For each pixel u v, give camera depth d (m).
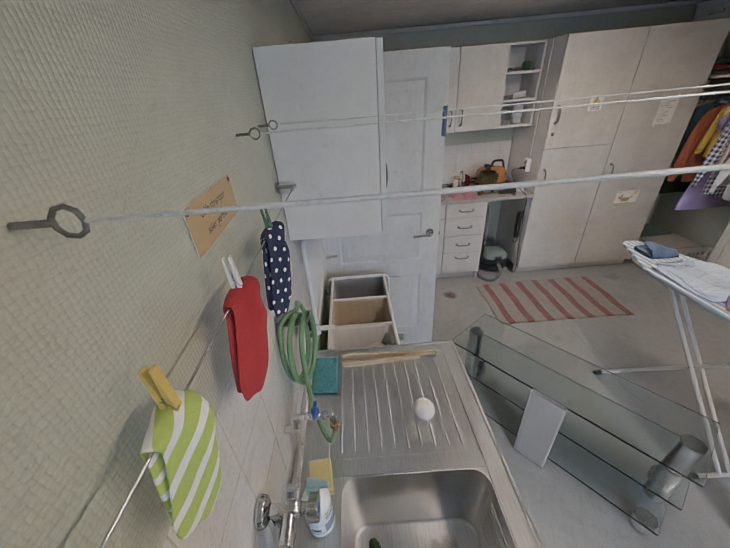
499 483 0.868
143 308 0.342
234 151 0.651
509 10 2.451
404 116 1.727
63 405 0.245
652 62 2.452
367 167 0.997
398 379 1.205
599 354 2.385
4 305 0.210
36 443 0.223
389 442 0.994
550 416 1.546
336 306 1.897
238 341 0.448
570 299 2.976
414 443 0.986
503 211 3.572
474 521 0.994
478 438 0.980
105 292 0.293
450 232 3.121
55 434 0.237
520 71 2.689
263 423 0.690
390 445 0.986
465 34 2.804
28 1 0.245
